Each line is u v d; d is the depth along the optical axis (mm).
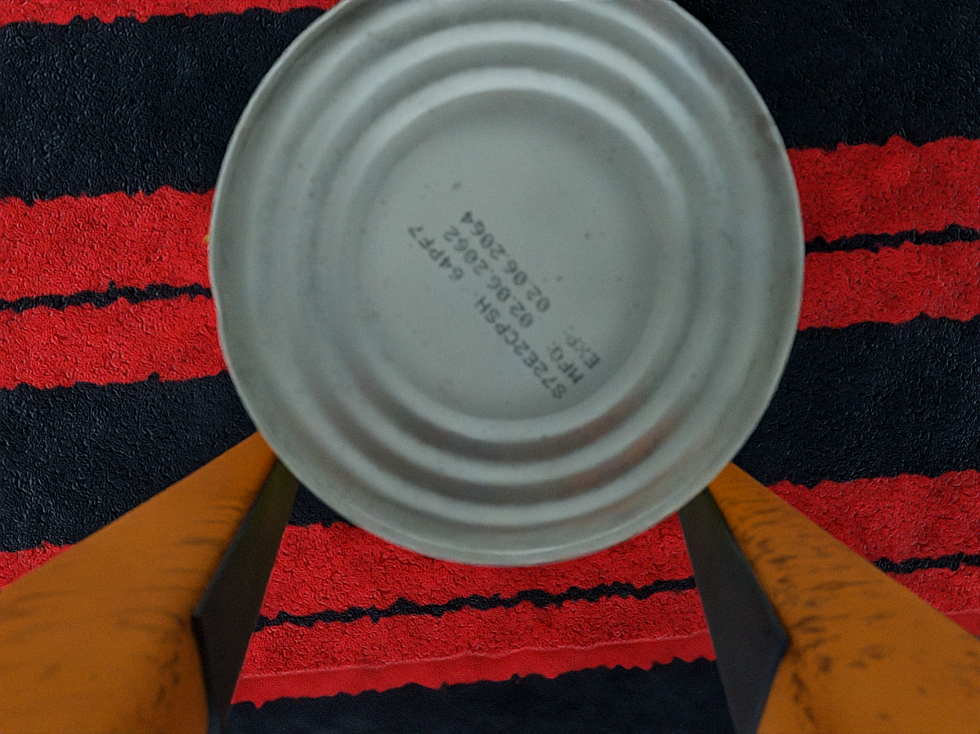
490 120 97
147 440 197
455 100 96
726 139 98
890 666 79
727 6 194
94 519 198
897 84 198
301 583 202
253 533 99
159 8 187
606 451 101
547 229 98
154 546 90
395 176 97
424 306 99
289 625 203
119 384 195
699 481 101
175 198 192
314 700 206
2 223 190
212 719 88
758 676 89
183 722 80
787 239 100
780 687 85
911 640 83
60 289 192
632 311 100
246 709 205
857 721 73
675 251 99
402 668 206
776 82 196
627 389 100
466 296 99
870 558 209
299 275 97
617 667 209
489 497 101
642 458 102
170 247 193
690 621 209
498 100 96
